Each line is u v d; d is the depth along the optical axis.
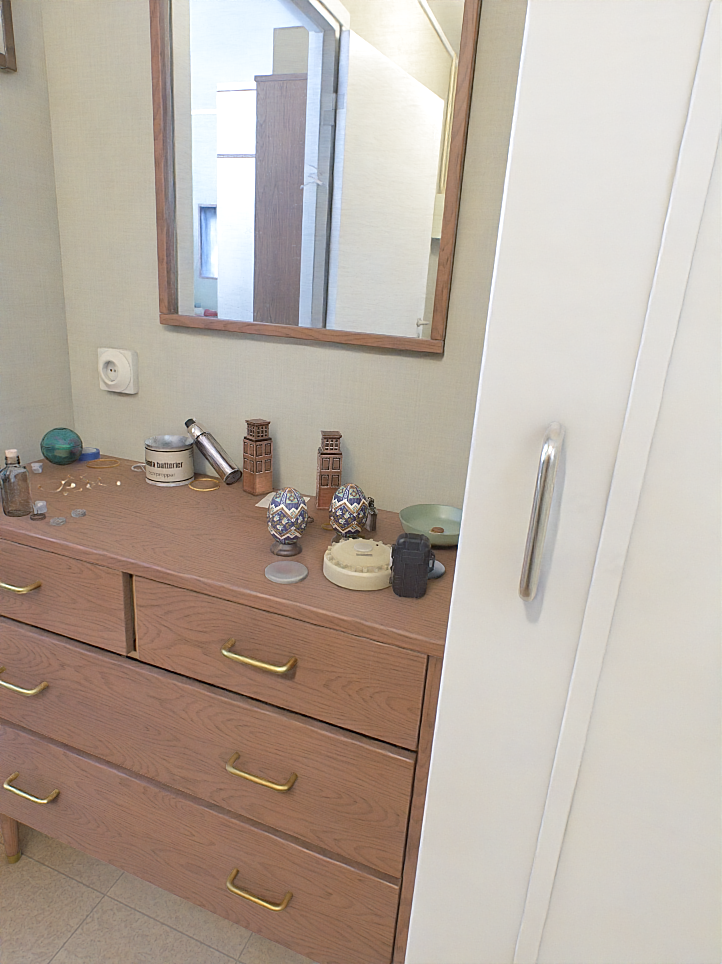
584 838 0.406
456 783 0.432
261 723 0.790
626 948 0.417
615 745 0.380
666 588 0.344
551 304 0.326
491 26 0.813
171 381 1.153
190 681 0.833
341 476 1.075
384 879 0.790
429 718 0.694
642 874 0.397
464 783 0.429
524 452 0.353
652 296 0.305
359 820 0.773
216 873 0.904
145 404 1.190
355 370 1.013
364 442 1.041
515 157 0.314
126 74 1.022
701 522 0.328
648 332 0.310
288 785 0.773
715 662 0.345
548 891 0.423
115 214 1.101
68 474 1.105
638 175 0.297
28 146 1.066
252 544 0.867
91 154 1.087
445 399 0.970
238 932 1.109
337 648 0.714
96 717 0.910
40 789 1.013
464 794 0.432
